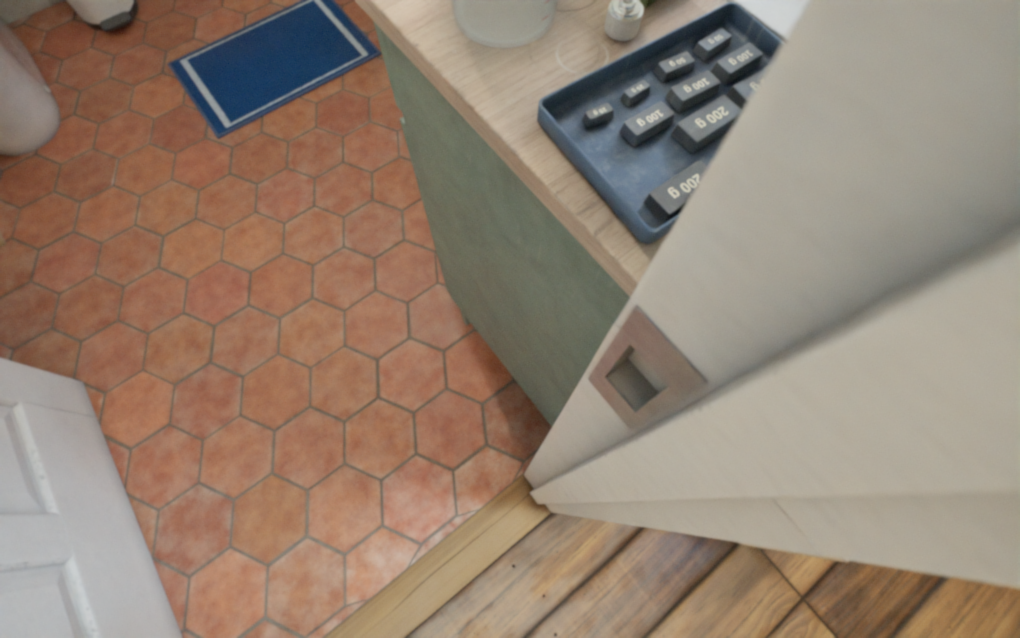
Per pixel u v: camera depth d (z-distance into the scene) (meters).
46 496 0.901
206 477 1.111
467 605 1.019
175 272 1.305
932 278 0.068
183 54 1.599
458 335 1.241
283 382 1.194
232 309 1.265
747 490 0.141
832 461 0.100
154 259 1.318
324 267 1.311
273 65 1.572
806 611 1.017
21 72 1.374
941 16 0.056
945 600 1.026
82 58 1.591
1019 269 0.052
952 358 0.065
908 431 0.078
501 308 0.813
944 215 0.068
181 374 1.200
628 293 0.383
